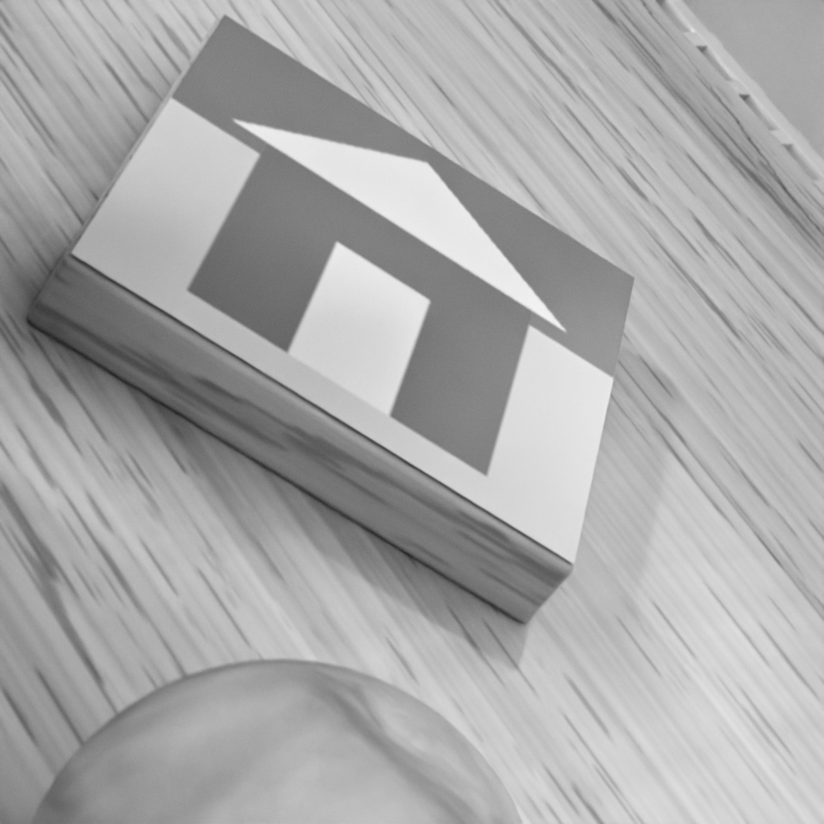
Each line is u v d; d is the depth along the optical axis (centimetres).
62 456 20.2
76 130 23.8
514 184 28.1
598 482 24.5
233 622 19.8
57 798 14.6
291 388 21.0
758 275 29.9
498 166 28.2
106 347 21.1
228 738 14.1
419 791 14.1
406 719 14.6
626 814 20.9
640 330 27.2
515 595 21.8
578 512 22.1
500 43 30.7
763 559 25.2
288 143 24.1
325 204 23.6
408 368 22.3
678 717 22.3
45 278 21.8
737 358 28.1
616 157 30.1
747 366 28.0
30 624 18.5
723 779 22.0
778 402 27.8
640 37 34.3
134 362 21.1
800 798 22.5
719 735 22.5
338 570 21.1
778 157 33.9
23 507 19.4
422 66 29.0
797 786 22.6
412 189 24.8
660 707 22.3
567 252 25.6
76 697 18.2
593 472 22.9
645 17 34.9
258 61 24.9
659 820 21.1
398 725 14.5
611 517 24.1
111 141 24.0
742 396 27.5
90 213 21.5
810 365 29.0
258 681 14.7
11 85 23.8
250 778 13.9
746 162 33.2
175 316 20.9
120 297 20.8
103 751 14.6
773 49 48.3
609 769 21.2
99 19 25.6
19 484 19.6
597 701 21.8
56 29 25.0
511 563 21.6
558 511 22.0
